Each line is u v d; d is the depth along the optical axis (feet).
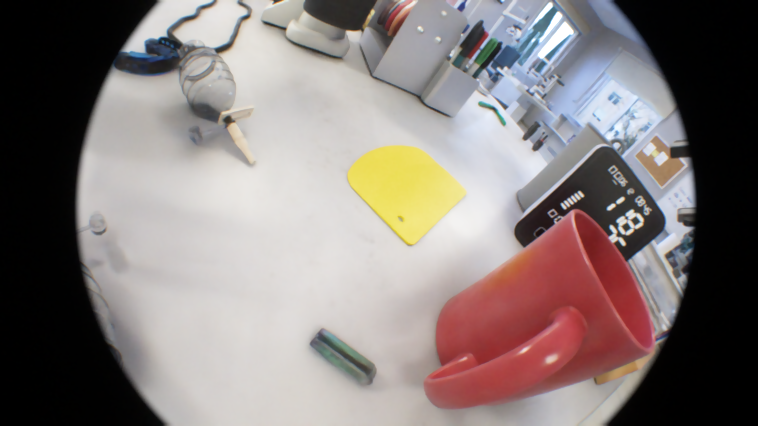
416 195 0.752
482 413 0.421
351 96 0.974
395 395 0.382
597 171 0.718
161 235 0.350
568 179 0.777
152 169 0.401
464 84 1.224
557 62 15.778
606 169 0.699
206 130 0.528
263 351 0.335
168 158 0.434
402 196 0.717
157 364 0.244
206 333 0.307
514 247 0.866
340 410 0.330
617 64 12.429
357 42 1.565
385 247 0.583
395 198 0.697
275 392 0.305
